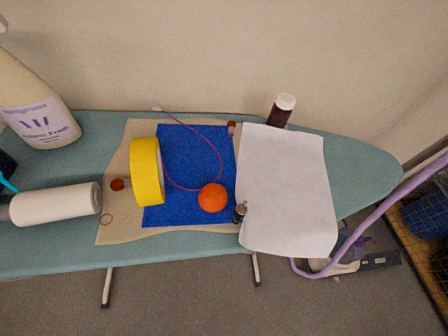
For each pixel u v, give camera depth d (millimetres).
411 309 1135
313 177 452
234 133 496
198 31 439
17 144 395
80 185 317
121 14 397
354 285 1166
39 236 310
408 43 525
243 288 1077
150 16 406
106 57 459
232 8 413
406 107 727
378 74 593
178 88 548
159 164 374
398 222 1393
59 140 391
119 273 1037
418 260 1254
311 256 378
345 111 704
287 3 418
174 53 471
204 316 985
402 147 956
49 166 378
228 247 340
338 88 617
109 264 304
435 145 636
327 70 560
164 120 488
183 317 972
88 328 902
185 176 402
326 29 470
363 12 450
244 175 426
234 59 501
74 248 307
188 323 961
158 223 341
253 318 1008
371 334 1040
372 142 888
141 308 969
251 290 1077
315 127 755
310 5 426
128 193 369
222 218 363
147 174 282
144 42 444
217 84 553
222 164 432
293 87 593
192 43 458
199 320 974
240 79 549
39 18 386
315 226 381
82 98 536
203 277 1080
